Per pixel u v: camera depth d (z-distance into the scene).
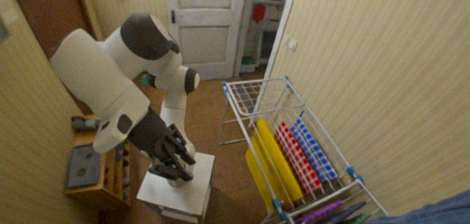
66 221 0.828
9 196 0.489
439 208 0.233
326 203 1.150
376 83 0.706
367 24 0.675
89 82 0.216
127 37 0.259
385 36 0.610
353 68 0.814
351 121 0.887
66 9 1.124
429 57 0.460
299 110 1.330
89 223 1.068
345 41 0.821
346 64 0.851
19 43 0.637
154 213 1.383
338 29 0.842
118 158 1.428
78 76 0.207
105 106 0.237
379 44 0.647
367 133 0.796
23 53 0.672
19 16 0.613
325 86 1.033
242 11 1.980
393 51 0.594
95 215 1.187
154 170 0.287
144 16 0.265
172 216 1.276
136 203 1.411
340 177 0.911
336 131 1.005
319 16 0.942
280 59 1.442
